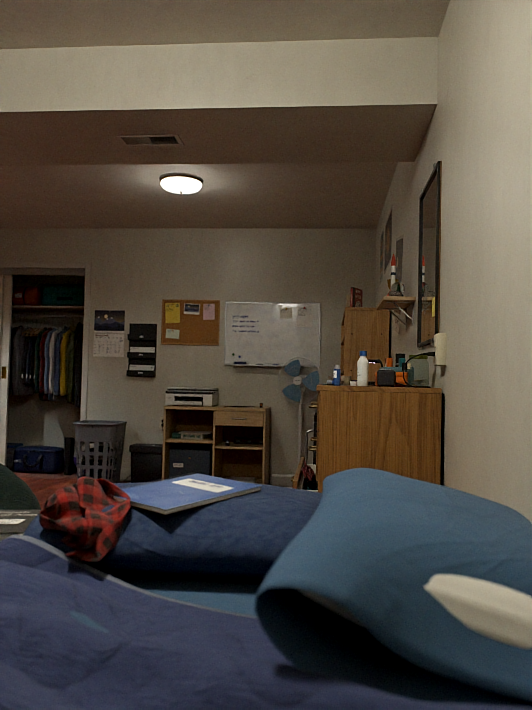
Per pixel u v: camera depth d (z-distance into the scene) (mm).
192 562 1165
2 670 656
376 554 769
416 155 3231
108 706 708
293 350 5990
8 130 3025
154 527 1204
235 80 2715
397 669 781
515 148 1497
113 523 1179
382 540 795
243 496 1336
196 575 1217
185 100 2733
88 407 6177
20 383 6550
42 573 983
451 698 701
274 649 854
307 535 821
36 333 6524
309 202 5147
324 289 5997
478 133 1879
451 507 969
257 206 5303
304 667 695
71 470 6404
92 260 6225
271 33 2643
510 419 1494
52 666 760
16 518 1479
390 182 4582
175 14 2520
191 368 6093
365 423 2335
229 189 4843
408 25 2560
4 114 2839
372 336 4354
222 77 2721
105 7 2484
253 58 2711
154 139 3153
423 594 748
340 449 2340
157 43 2743
